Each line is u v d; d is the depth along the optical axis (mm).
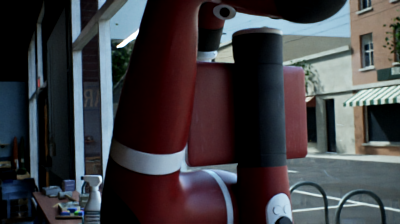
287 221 792
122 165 708
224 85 818
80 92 4565
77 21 4579
